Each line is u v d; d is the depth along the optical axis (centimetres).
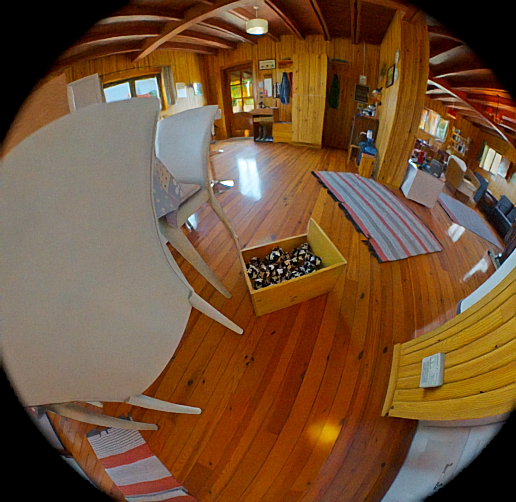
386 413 39.6
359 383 55.1
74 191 7.0
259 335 74.1
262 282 79.3
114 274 16.5
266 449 38.0
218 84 267.8
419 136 342.0
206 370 62.2
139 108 8.9
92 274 12.4
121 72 86.9
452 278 85.1
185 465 27.1
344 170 209.1
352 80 183.4
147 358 27.4
